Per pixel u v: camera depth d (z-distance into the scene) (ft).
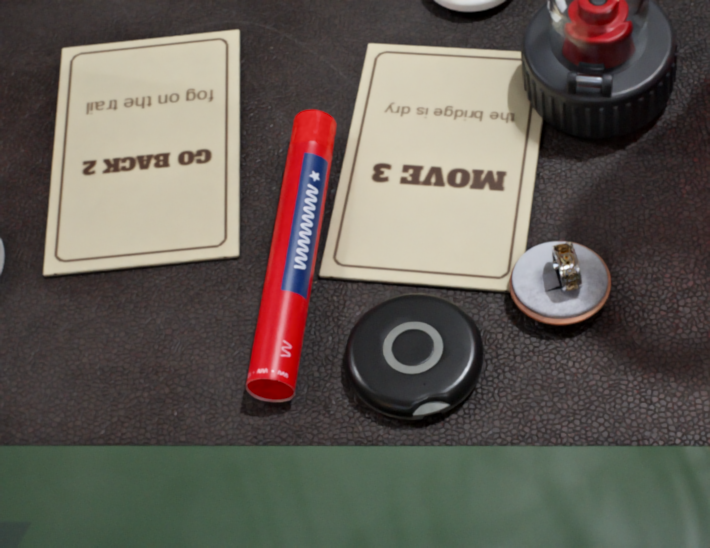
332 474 1.297
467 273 1.399
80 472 1.319
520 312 1.378
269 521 1.278
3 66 1.596
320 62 1.560
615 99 1.417
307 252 1.390
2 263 1.451
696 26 1.542
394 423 1.328
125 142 1.519
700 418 1.304
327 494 1.287
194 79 1.556
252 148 1.508
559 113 1.454
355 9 1.596
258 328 1.351
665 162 1.454
